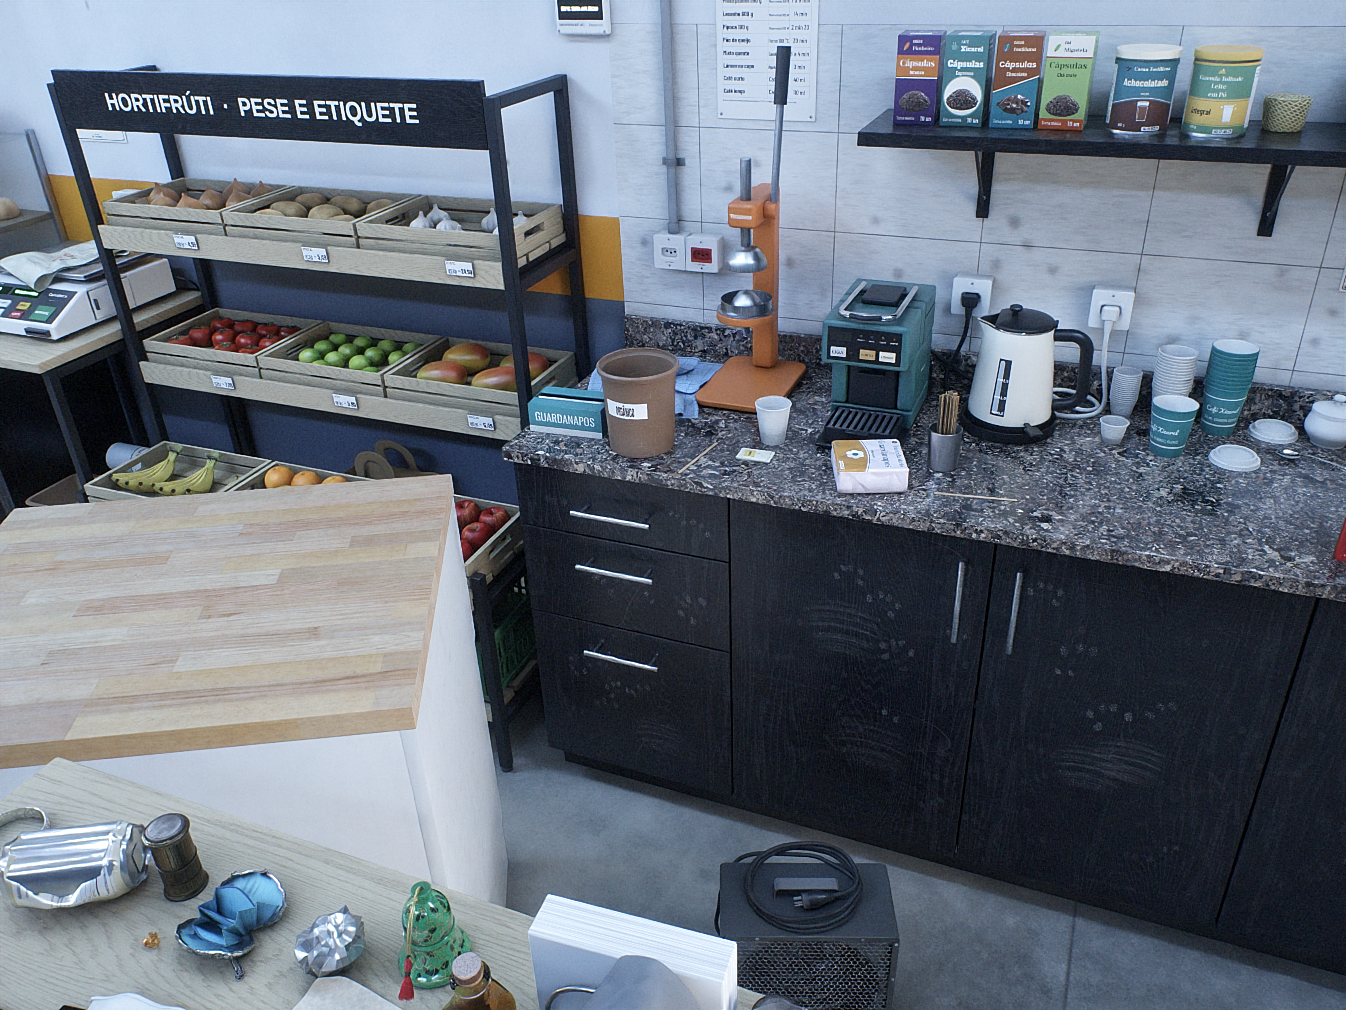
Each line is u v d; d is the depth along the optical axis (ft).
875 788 7.108
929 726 6.690
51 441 10.468
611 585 7.163
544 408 6.929
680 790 8.187
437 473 9.627
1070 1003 6.543
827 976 6.587
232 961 2.924
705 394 7.298
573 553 7.159
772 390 7.316
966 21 6.435
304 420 10.222
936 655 6.417
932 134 6.063
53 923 3.111
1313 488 6.022
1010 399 6.526
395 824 4.824
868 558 6.279
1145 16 6.073
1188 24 6.012
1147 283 6.737
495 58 7.719
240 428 10.467
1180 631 5.735
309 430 10.260
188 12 8.548
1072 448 6.551
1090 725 6.231
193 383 9.055
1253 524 5.712
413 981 2.874
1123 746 6.212
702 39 7.088
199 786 4.600
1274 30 5.873
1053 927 7.023
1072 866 6.776
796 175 7.275
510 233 7.185
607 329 8.434
